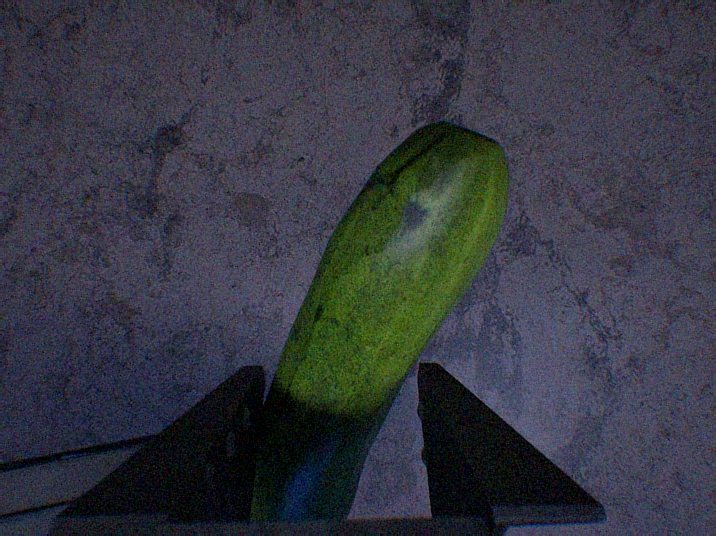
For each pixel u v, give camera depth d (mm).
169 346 462
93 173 489
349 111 482
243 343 458
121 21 509
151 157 487
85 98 500
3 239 485
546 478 101
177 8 507
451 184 146
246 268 467
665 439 426
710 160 456
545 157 465
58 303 473
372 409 169
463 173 147
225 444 129
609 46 476
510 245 456
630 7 480
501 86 477
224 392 154
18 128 500
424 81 482
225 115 489
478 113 474
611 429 430
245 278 466
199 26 503
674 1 478
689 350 435
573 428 432
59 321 471
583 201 457
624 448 427
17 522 129
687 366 433
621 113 466
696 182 454
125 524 88
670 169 457
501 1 488
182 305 466
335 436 167
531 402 437
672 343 436
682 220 450
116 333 466
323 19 497
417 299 153
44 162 493
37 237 483
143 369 460
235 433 140
